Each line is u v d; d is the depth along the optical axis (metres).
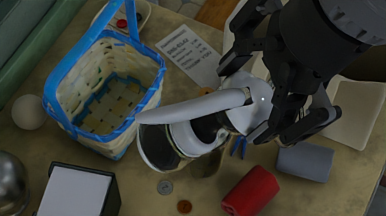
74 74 1.127
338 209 1.090
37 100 1.142
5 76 1.162
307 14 0.543
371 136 1.161
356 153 1.144
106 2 1.324
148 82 1.172
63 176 1.019
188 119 0.661
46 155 1.147
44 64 1.247
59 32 1.273
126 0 1.054
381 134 1.163
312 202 1.097
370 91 1.011
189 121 0.706
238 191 1.050
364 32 0.514
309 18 0.542
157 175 1.125
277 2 0.619
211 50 1.259
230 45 1.078
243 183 1.058
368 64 1.124
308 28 0.545
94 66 1.164
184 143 0.708
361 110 1.056
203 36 1.278
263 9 0.626
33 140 1.162
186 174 1.126
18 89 1.218
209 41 1.271
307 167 1.081
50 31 1.241
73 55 0.968
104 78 1.190
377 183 1.115
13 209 1.080
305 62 0.564
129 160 1.140
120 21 1.286
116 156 1.112
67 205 0.993
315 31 0.542
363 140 1.113
